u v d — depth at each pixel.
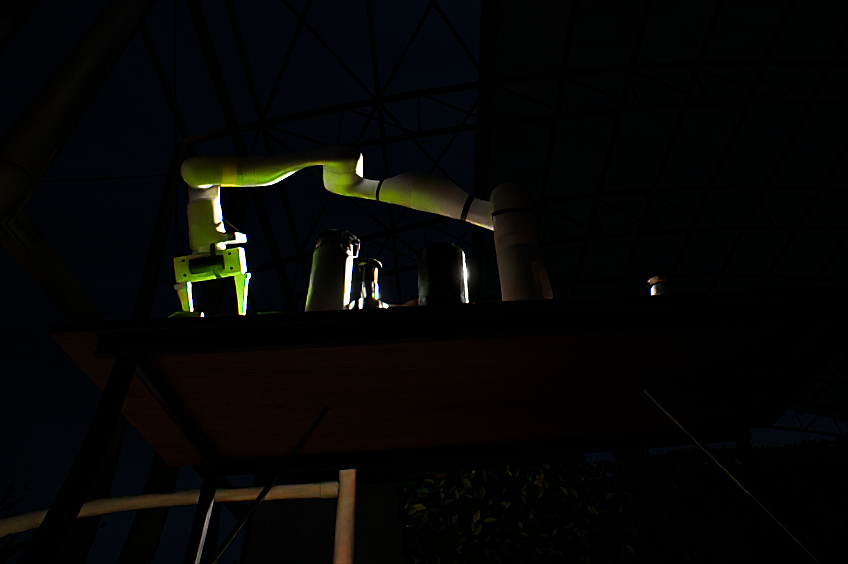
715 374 1.263
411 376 1.165
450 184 1.353
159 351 0.970
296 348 0.995
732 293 1.072
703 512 1.867
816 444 2.033
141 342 0.979
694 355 1.194
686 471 1.925
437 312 1.023
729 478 1.907
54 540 0.800
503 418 1.336
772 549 1.779
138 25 4.958
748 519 1.855
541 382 1.226
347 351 1.079
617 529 1.826
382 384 1.178
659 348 1.162
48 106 3.690
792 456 1.982
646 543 1.799
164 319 0.998
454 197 1.339
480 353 1.122
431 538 1.776
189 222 1.297
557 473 1.916
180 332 0.995
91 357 1.030
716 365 1.233
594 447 1.433
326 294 1.121
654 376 1.246
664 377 1.253
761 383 1.316
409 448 1.415
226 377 1.112
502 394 1.251
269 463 1.382
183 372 1.088
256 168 1.335
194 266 1.272
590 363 1.184
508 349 1.120
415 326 1.017
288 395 1.180
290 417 1.251
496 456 1.411
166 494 1.816
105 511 1.793
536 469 1.958
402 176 1.359
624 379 1.245
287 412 1.233
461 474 1.946
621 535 1.814
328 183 1.397
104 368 1.059
